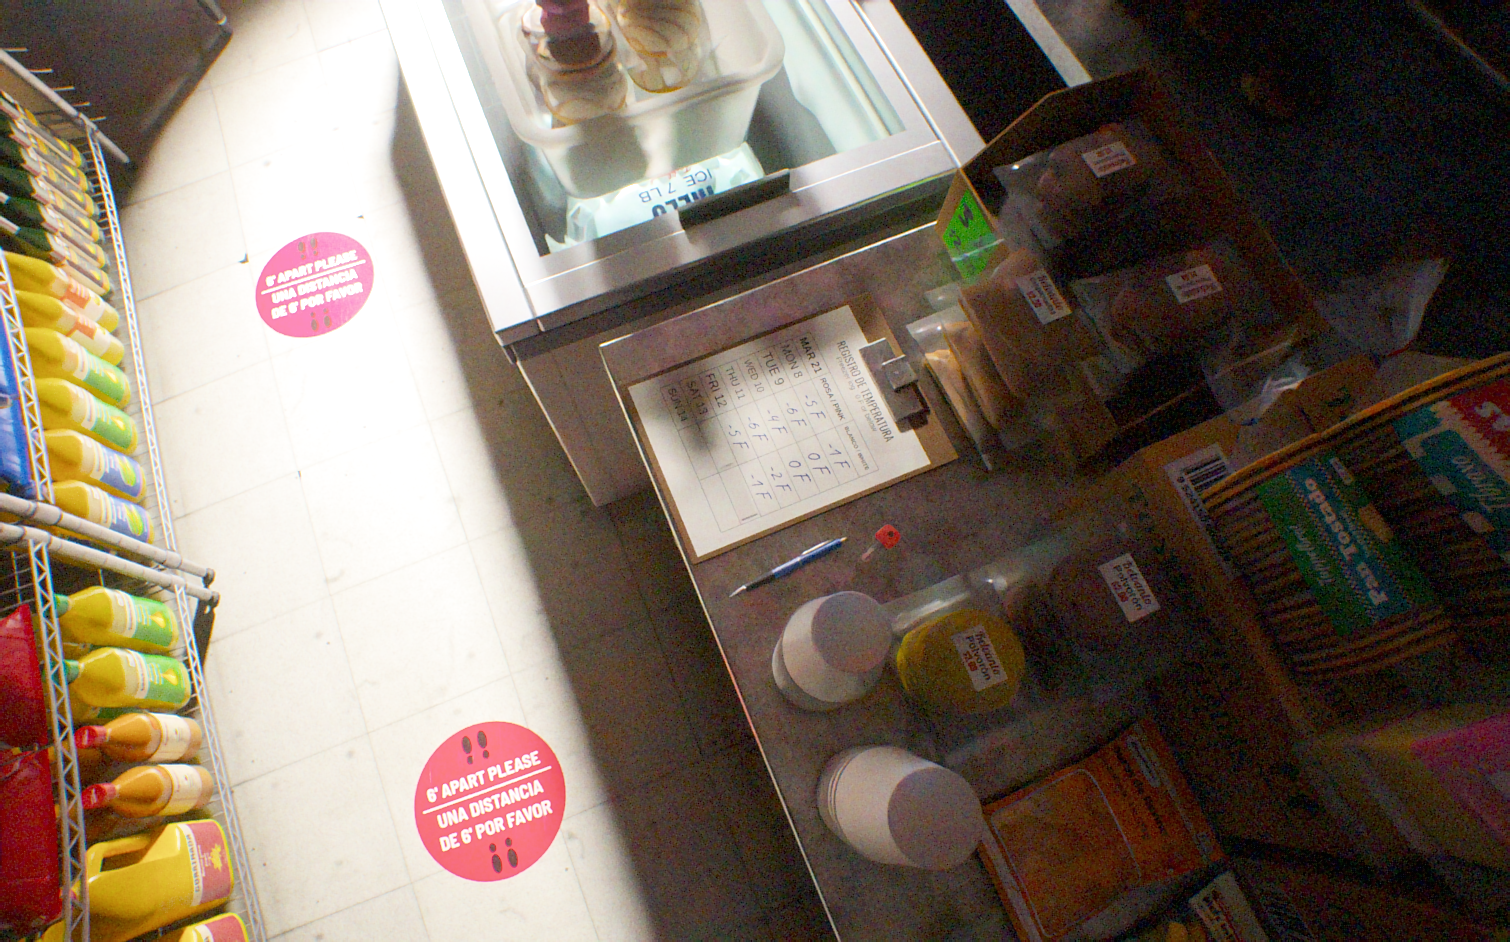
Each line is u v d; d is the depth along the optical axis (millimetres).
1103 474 897
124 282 1962
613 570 1739
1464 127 906
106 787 1214
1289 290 771
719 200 1001
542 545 1756
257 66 2174
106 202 1837
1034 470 898
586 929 1528
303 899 1538
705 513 878
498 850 1570
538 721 1644
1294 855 709
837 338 944
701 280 1031
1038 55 1166
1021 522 880
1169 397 921
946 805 519
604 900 1544
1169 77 934
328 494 1791
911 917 762
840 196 1020
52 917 1111
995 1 1205
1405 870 624
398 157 2069
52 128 1943
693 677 1670
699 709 1651
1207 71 938
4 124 1675
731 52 1022
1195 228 860
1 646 1113
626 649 1688
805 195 1021
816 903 1543
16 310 1400
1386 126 911
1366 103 921
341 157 2071
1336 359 820
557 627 1702
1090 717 818
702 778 1611
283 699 1656
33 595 1720
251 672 1672
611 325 1043
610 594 1723
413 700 1657
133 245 1995
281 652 1685
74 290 1610
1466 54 905
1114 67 937
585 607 1715
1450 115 912
